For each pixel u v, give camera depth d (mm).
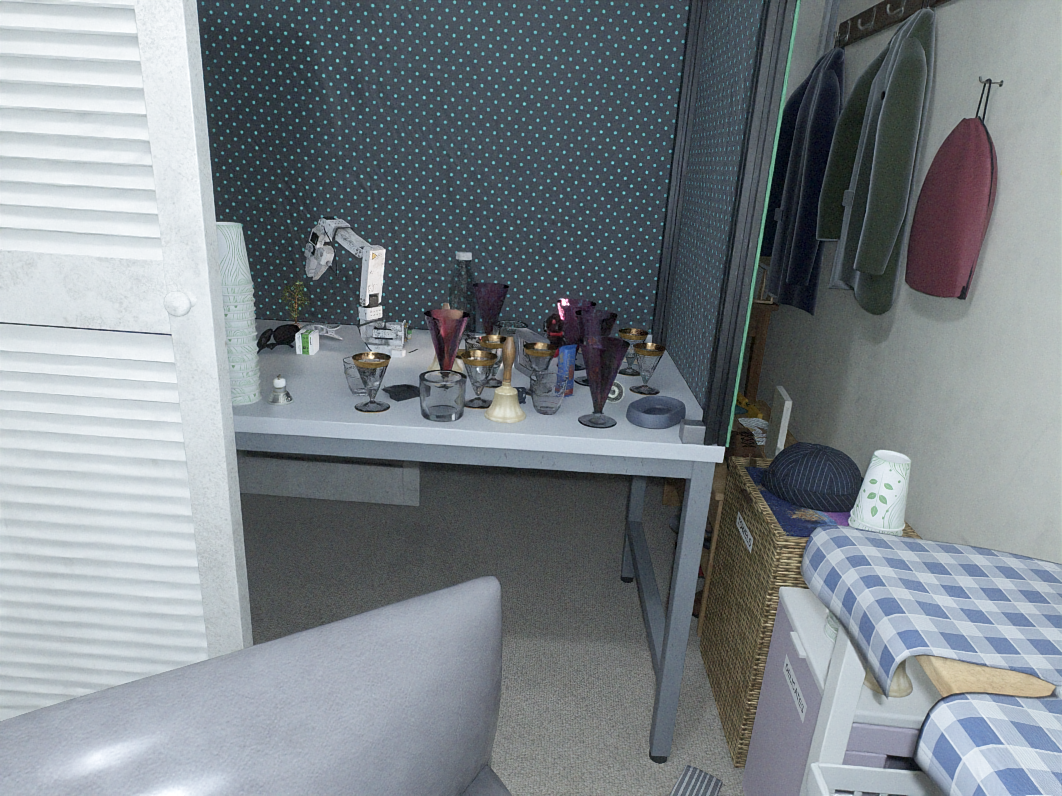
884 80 1600
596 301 1941
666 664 1434
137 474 1023
